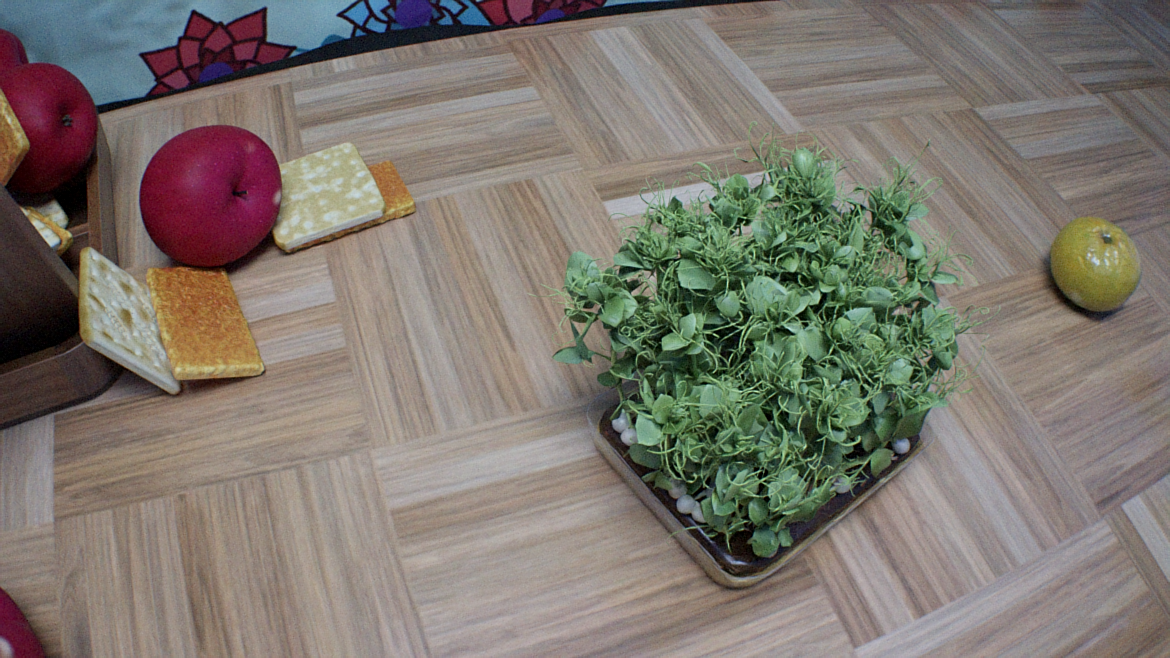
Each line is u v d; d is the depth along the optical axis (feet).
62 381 1.227
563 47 2.064
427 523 1.193
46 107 1.330
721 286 1.001
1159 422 1.356
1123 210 1.788
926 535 1.204
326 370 1.366
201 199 1.336
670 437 1.114
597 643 1.083
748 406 0.932
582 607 1.118
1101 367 1.445
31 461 1.196
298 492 1.211
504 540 1.182
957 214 1.719
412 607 1.103
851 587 1.146
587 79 1.968
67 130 1.396
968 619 1.106
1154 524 1.206
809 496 1.029
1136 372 1.439
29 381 1.192
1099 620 1.092
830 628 1.102
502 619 1.100
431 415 1.319
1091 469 1.286
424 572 1.140
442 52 2.028
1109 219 1.758
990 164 1.856
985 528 1.211
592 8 2.210
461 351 1.408
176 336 1.293
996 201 1.762
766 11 2.269
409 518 1.196
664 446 1.114
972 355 1.452
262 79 1.935
